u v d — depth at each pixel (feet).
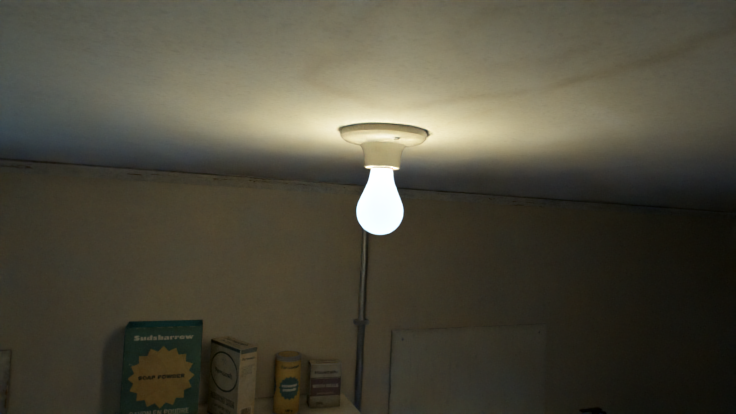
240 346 4.312
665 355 7.158
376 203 2.000
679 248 7.293
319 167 3.697
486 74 1.240
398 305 5.561
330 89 1.449
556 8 0.853
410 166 3.360
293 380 4.547
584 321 6.592
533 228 6.290
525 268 6.236
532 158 2.710
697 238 7.441
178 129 2.277
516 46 1.039
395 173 3.898
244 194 4.931
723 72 1.153
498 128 1.918
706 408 7.469
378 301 5.469
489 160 2.871
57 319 4.320
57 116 2.093
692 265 7.394
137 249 4.562
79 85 1.543
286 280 5.082
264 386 4.987
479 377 5.896
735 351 7.734
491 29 0.955
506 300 6.120
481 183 4.475
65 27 1.051
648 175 3.278
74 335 4.367
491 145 2.331
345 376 5.314
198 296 4.758
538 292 6.309
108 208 4.476
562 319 6.452
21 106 1.917
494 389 5.975
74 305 4.369
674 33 0.940
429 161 3.041
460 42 1.030
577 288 6.553
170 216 4.670
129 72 1.370
